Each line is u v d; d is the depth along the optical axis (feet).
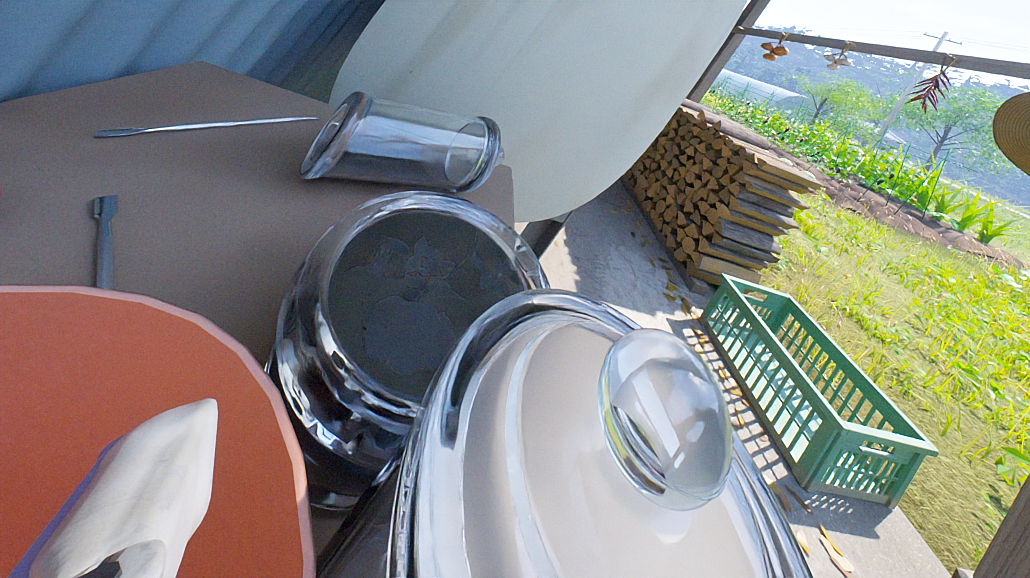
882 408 3.167
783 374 3.731
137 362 0.237
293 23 1.689
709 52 1.791
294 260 0.617
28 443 0.222
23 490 0.217
